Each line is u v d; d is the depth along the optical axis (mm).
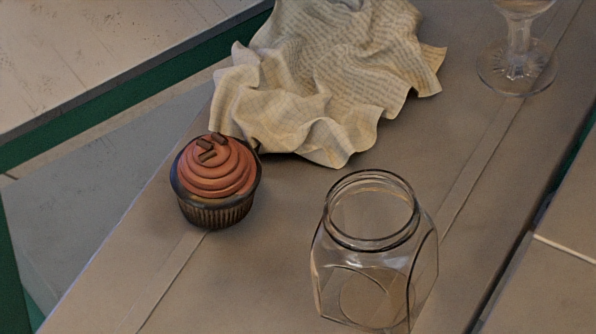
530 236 1228
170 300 1156
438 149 1239
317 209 1205
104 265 1173
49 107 1321
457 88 1274
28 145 1340
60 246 1809
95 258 1176
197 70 1410
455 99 1268
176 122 1914
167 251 1181
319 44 1293
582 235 1129
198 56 1397
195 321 1147
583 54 1297
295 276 1170
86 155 1883
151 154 1885
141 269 1171
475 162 1229
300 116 1225
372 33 1290
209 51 1402
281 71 1253
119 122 2318
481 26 1313
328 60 1263
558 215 1138
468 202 1211
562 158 1238
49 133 1346
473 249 1186
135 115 2326
